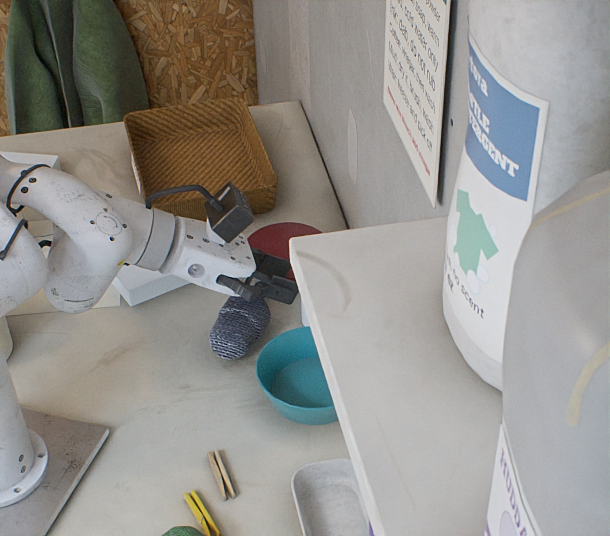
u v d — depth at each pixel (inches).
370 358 23.29
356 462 21.59
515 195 19.56
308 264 25.45
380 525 20.24
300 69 73.93
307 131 72.96
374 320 24.13
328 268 25.36
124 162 70.18
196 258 53.25
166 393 55.92
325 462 51.13
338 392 22.61
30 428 53.39
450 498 20.68
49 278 50.26
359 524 50.10
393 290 24.85
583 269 13.01
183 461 52.77
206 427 54.33
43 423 53.63
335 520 50.24
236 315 56.62
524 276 13.91
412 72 44.73
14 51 85.21
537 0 17.17
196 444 53.55
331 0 60.32
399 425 21.97
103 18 87.16
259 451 53.29
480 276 21.22
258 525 50.17
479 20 18.62
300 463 52.80
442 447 21.57
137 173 65.71
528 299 13.68
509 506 15.66
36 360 57.46
